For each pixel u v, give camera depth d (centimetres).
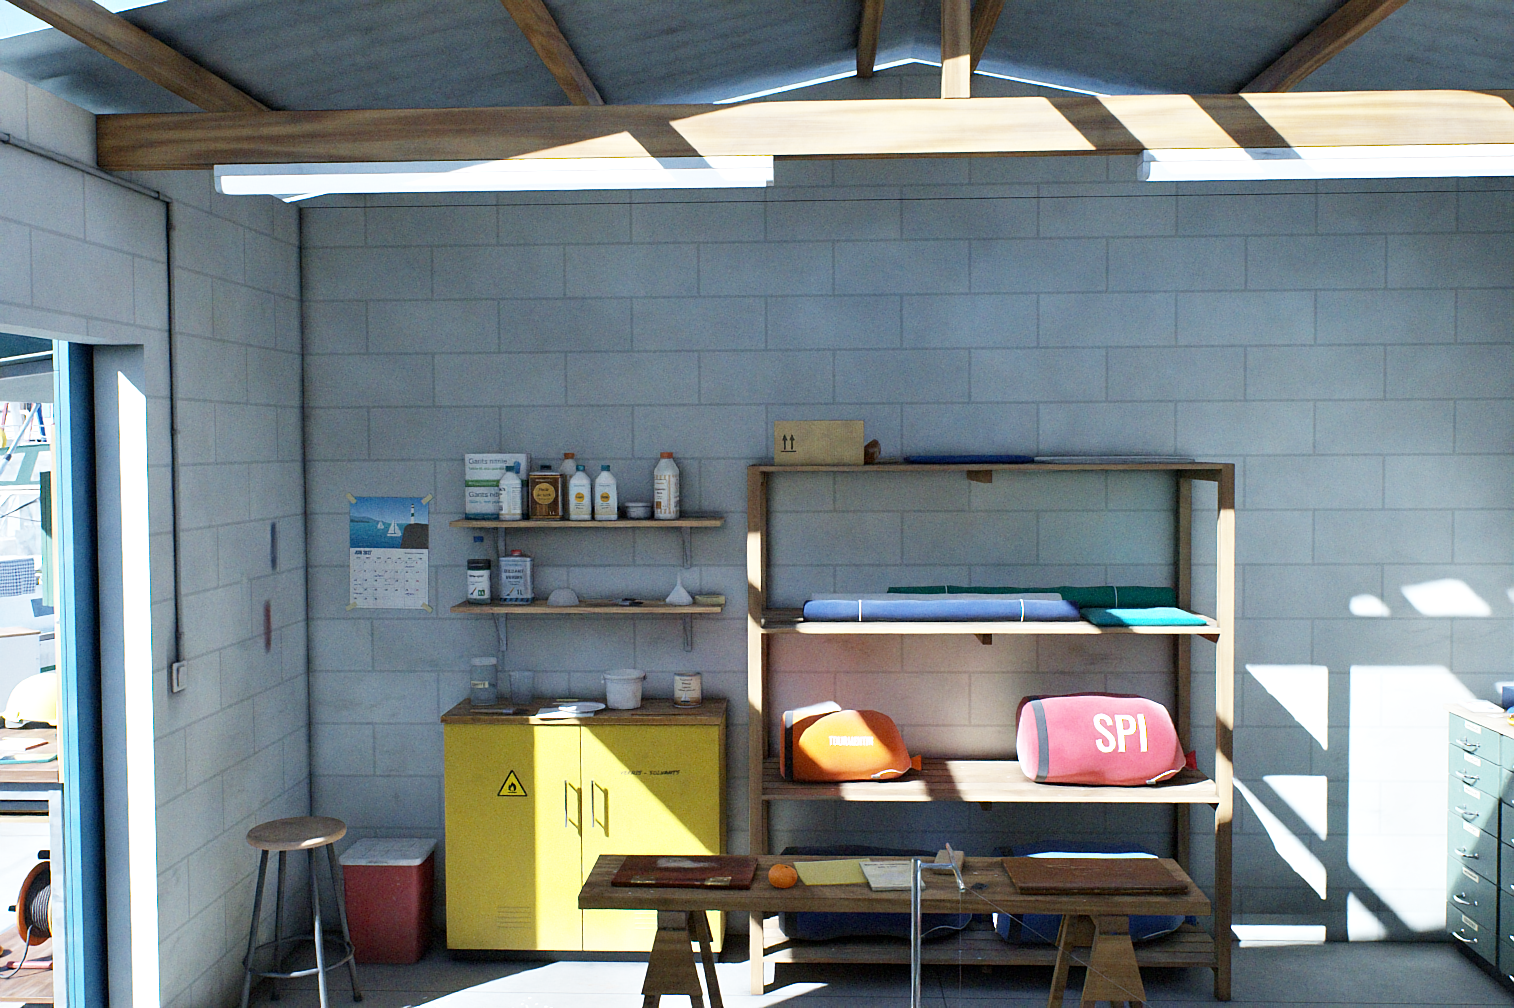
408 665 507.6
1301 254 486.9
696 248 496.8
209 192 427.8
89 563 387.8
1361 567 490.2
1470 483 487.3
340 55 391.7
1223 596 438.7
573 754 471.9
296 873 497.2
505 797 473.6
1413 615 490.0
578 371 500.5
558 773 472.4
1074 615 455.1
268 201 474.3
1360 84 444.5
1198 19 415.6
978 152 349.9
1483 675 489.6
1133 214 489.1
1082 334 491.6
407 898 477.9
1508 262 483.7
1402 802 492.7
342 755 510.1
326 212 502.5
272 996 448.6
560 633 504.5
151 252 390.0
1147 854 464.2
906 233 493.1
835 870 337.0
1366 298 486.5
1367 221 485.4
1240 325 488.9
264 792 468.6
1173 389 490.8
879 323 494.8
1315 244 486.6
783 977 465.5
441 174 356.4
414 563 505.9
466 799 474.3
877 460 477.8
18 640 706.2
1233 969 470.1
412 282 502.1
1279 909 496.2
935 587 484.2
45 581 434.8
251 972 421.2
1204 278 488.8
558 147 354.4
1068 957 344.3
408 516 505.3
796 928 456.4
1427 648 490.2
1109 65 477.1
